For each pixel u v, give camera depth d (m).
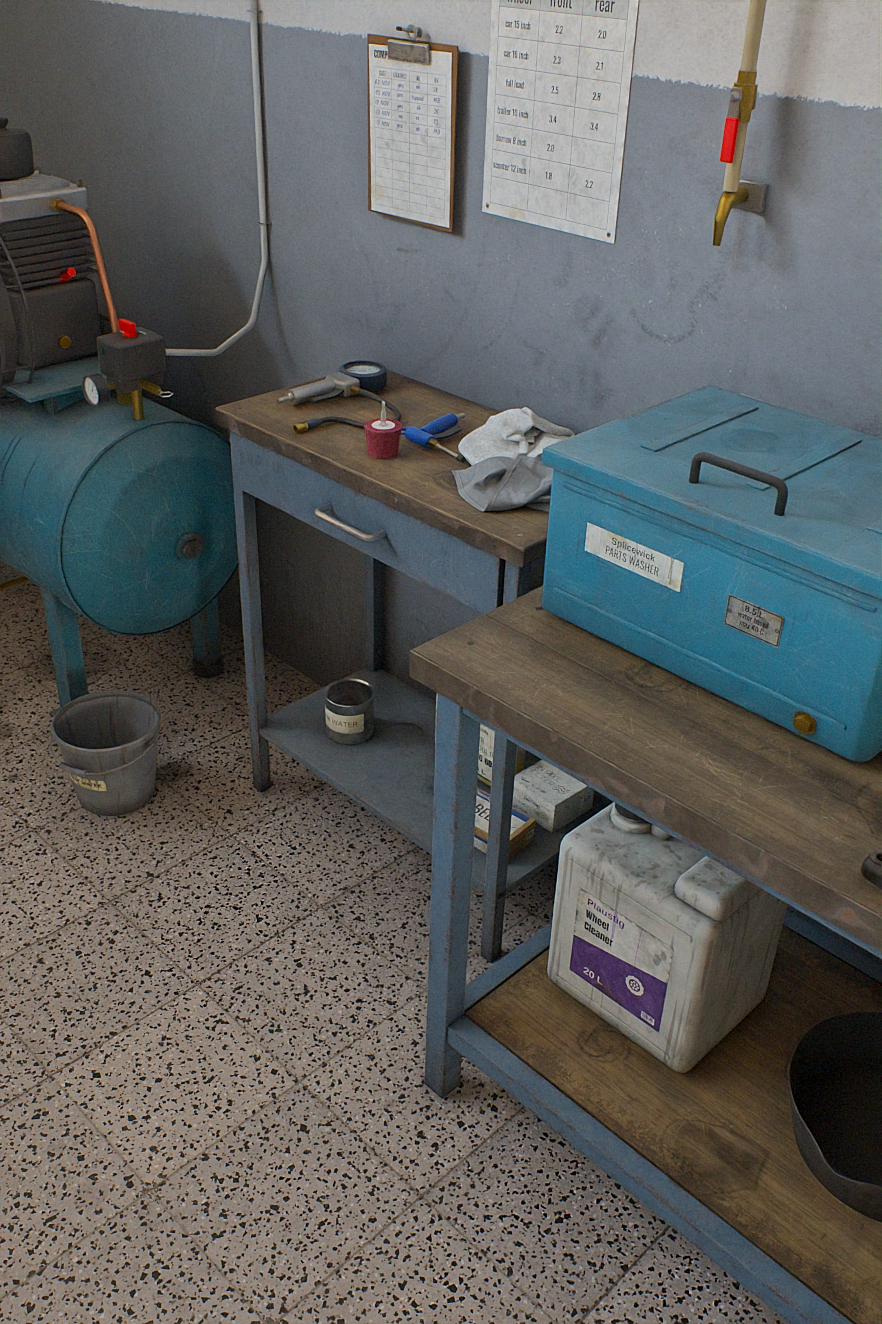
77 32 2.855
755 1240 1.668
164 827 2.638
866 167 1.655
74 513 2.497
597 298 2.057
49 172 3.170
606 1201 1.910
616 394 2.102
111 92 2.845
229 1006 2.222
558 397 2.199
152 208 2.896
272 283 2.672
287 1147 1.976
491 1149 1.984
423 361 2.418
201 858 2.557
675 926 1.764
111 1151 1.961
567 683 1.553
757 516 1.404
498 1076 1.911
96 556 2.528
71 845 2.580
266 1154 1.964
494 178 2.121
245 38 2.449
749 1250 1.655
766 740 1.459
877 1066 1.910
